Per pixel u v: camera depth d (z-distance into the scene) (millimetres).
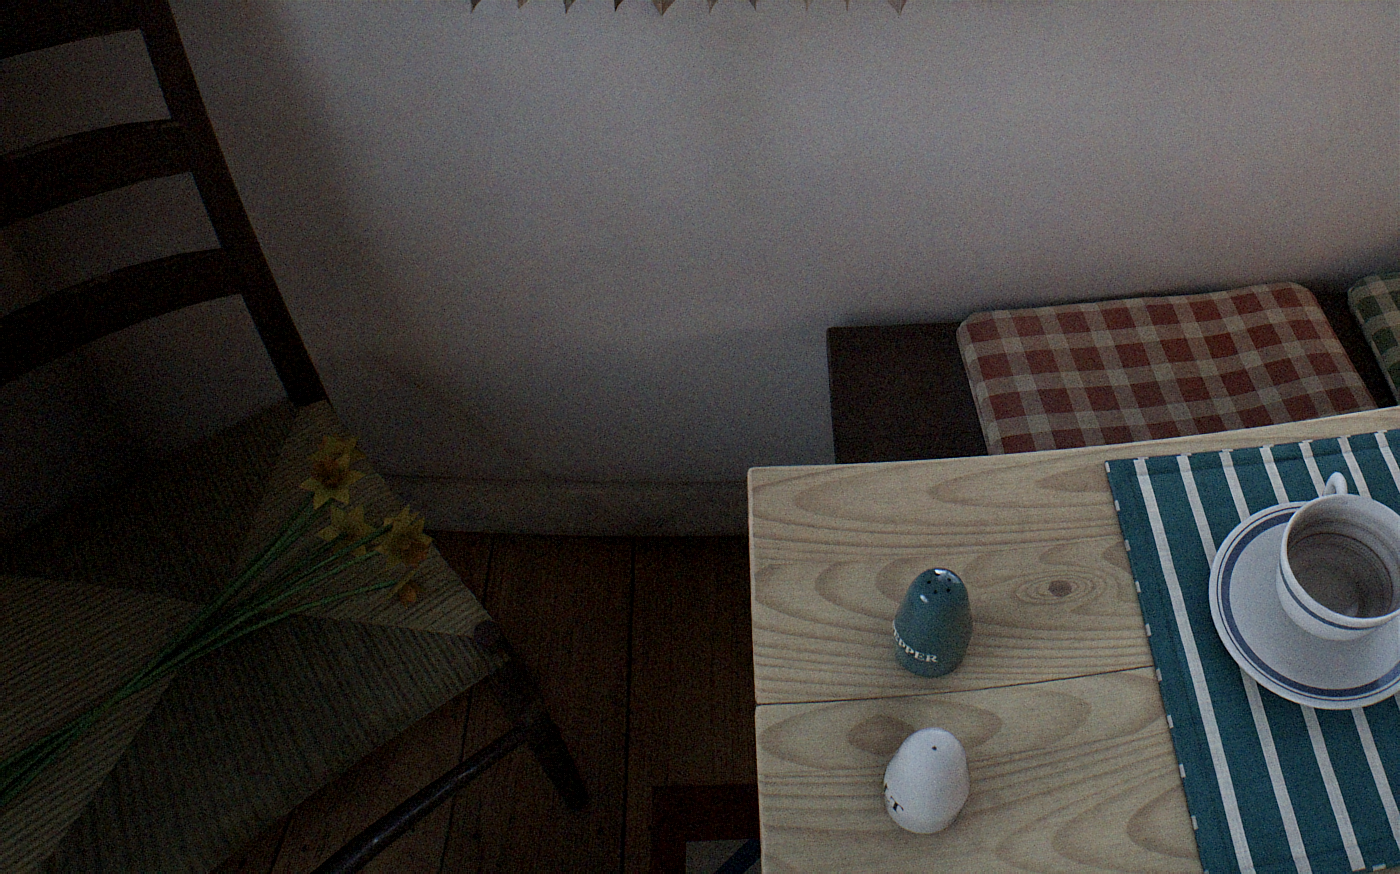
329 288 1035
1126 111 1071
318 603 738
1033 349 1092
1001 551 610
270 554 718
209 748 657
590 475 1265
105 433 1067
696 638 1213
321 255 1009
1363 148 1162
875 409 1052
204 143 794
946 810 437
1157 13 1013
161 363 1059
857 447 1009
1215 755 501
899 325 1153
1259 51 1059
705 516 1316
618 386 1177
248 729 670
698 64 961
